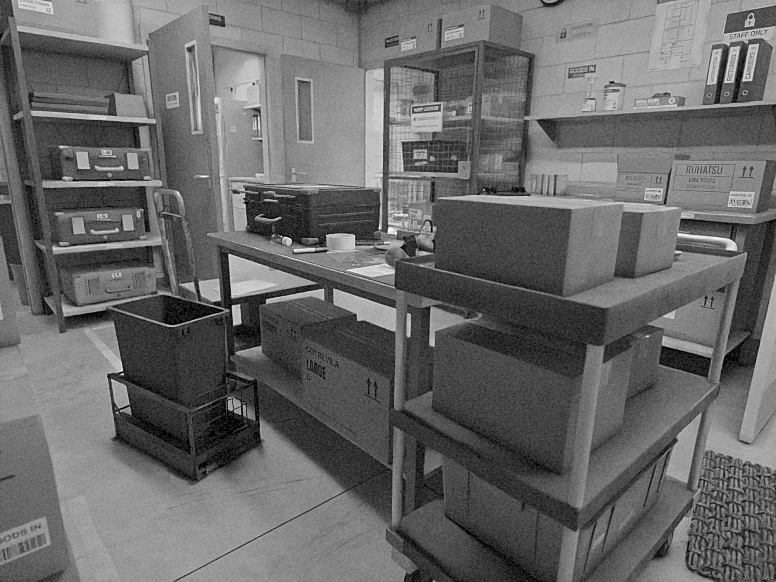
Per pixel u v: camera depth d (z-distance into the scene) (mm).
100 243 3398
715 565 1439
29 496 784
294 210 2000
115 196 3817
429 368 1597
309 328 2124
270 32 4373
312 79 4601
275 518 1601
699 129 2927
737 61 2505
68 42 3071
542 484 903
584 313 767
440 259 1052
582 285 910
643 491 1238
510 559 1157
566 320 792
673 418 1148
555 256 860
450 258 1033
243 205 6163
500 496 1113
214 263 3510
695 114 2930
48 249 3120
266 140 4616
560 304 796
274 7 4351
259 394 2451
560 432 916
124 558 1431
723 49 2544
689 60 2907
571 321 786
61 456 1916
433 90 4376
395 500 1230
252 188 2230
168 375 1808
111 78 3642
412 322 1364
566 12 3401
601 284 973
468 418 1086
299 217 1982
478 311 927
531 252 893
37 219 3515
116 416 2023
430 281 1007
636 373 1235
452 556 1173
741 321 2924
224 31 4110
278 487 1753
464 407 1091
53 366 2742
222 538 1513
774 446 2062
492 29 3321
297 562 1426
